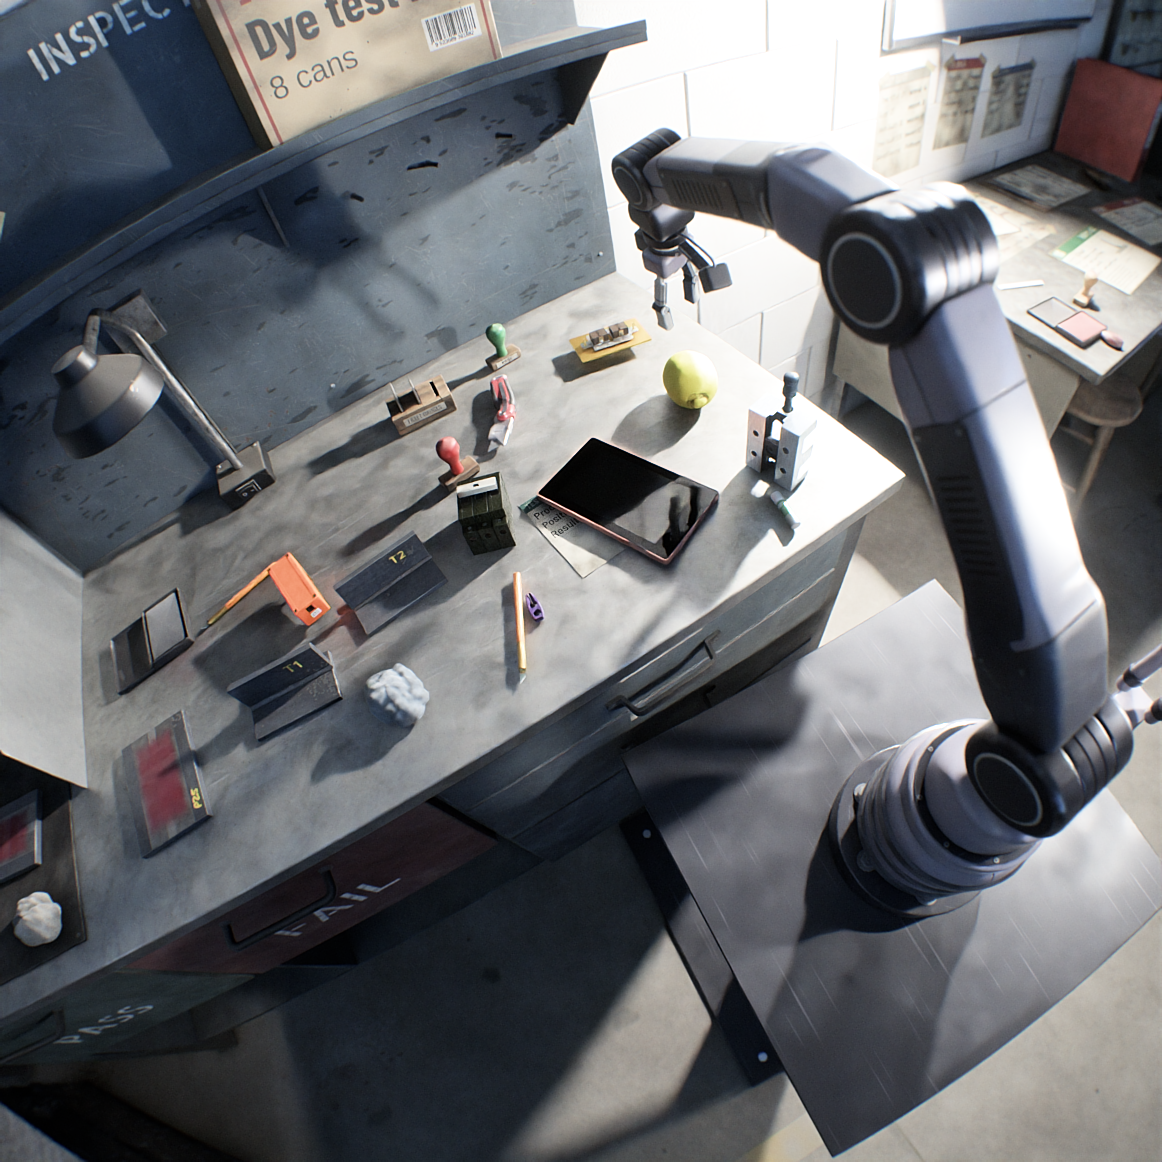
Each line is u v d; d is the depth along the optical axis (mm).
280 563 738
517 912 1293
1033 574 300
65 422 466
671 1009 1118
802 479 732
